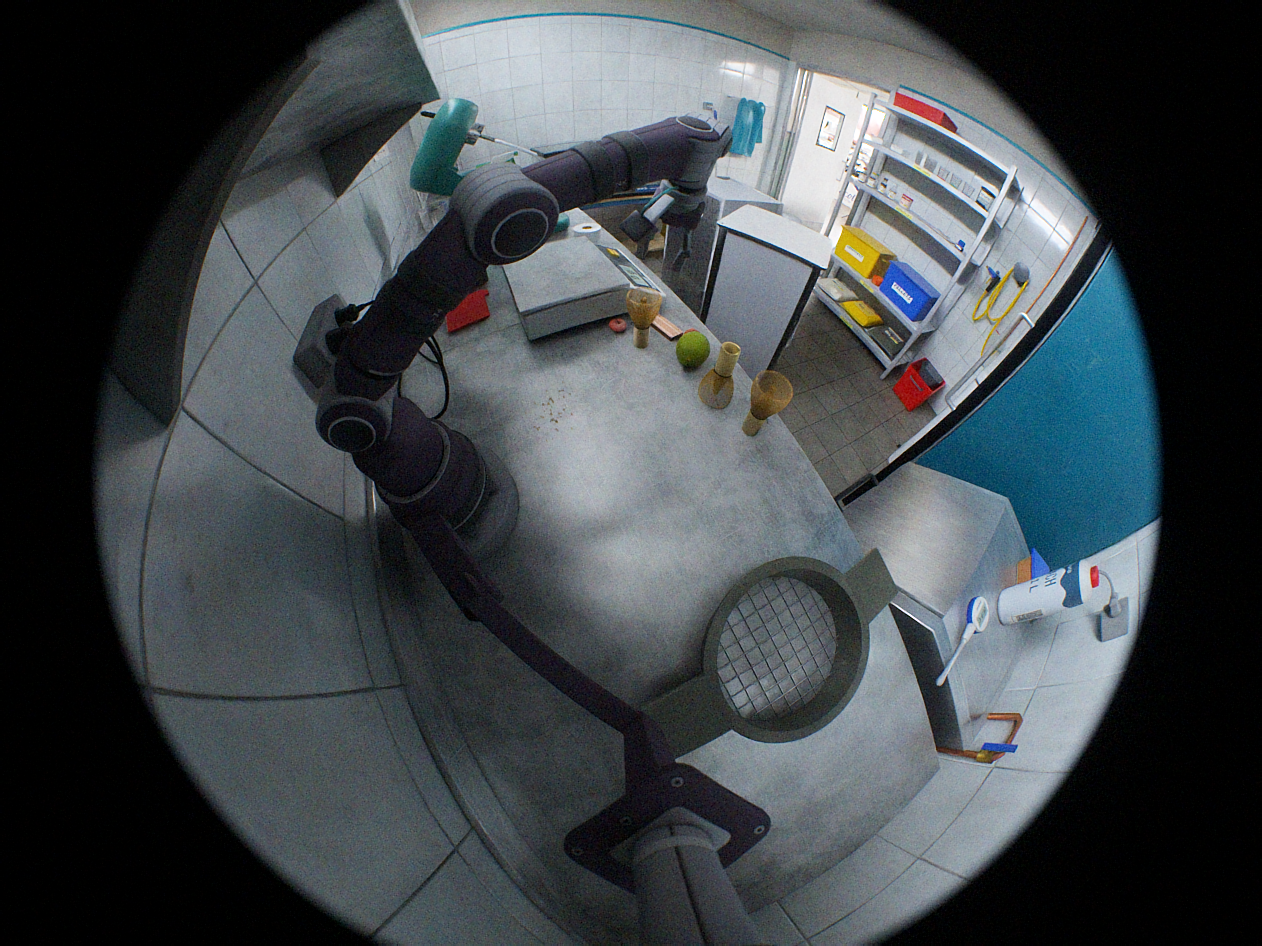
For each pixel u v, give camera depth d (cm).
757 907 13.4
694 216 25.8
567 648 36.0
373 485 37.2
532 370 54.9
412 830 11.8
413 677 27.5
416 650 31.2
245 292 13.5
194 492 8.2
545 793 26.5
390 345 16.6
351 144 22.7
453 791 20.7
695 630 37.3
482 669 34.0
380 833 8.8
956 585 34.7
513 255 16.0
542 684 33.7
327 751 11.0
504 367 55.3
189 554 6.6
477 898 8.9
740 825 6.4
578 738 30.7
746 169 202.0
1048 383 27.3
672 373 55.1
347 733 14.4
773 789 26.2
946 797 14.0
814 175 199.1
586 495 45.0
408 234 80.7
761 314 117.8
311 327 26.0
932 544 45.3
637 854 5.4
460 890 8.7
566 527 42.9
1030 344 29.4
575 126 136.4
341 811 7.5
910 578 41.9
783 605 38.4
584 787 27.3
